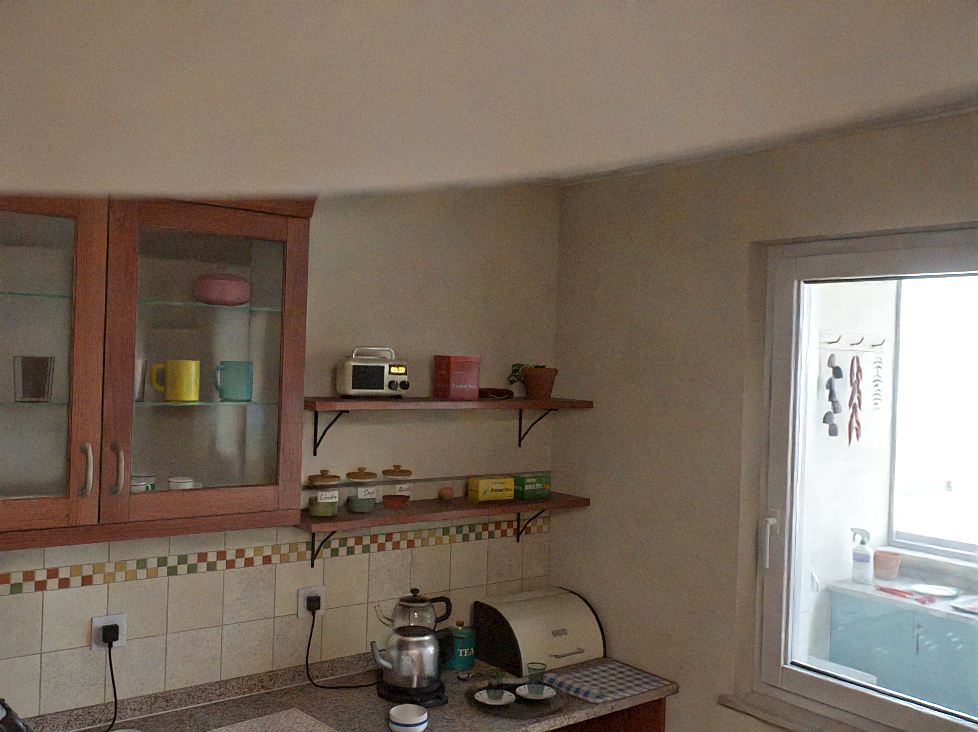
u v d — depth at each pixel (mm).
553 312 3250
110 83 183
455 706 2535
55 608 2270
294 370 2292
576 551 3147
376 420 2822
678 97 136
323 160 179
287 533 2642
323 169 179
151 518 2087
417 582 2917
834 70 116
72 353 1981
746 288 2628
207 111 183
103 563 2338
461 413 3016
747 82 127
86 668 2317
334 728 2359
